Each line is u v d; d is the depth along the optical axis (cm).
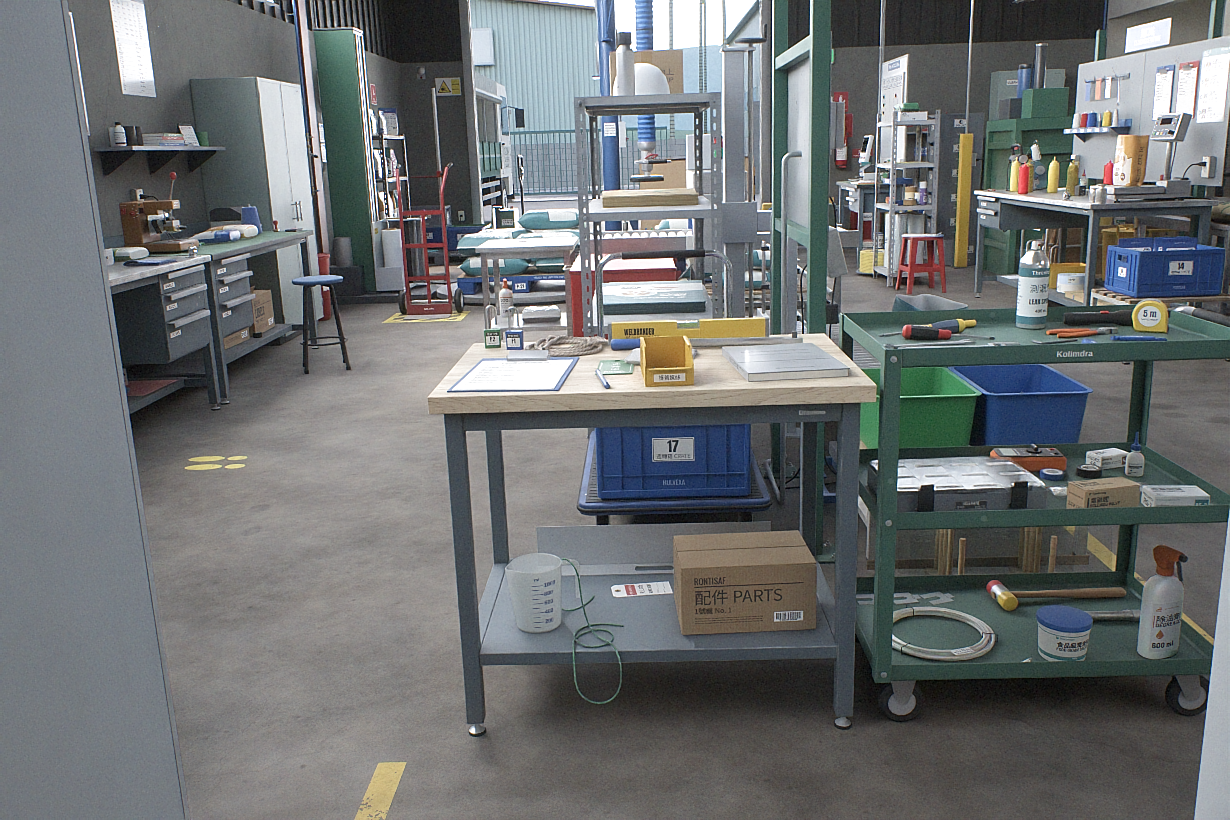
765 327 257.1
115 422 41.2
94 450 39.6
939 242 865.8
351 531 359.5
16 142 35.2
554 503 381.3
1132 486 218.2
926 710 234.5
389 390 576.1
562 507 376.7
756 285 810.4
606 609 244.9
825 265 301.5
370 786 212.9
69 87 38.5
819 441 314.3
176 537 359.4
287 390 584.6
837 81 1296.2
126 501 41.9
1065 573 266.4
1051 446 258.4
